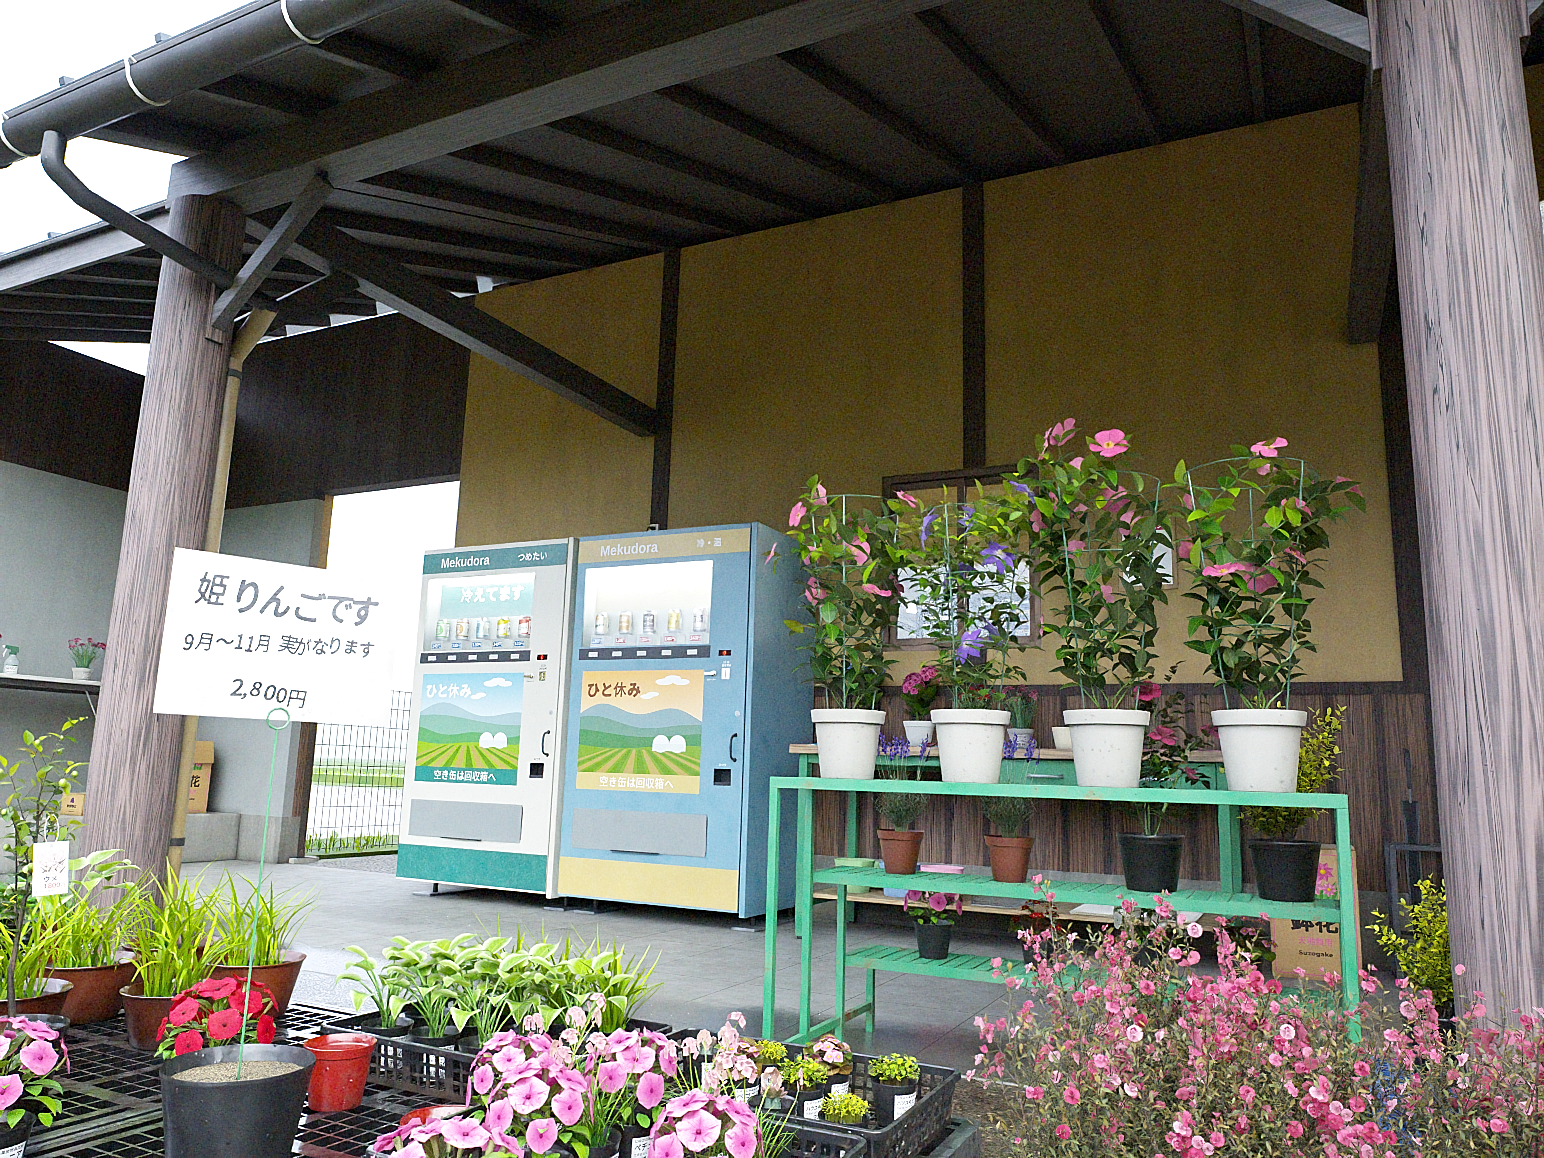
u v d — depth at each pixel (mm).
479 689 5478
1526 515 1727
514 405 6682
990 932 4837
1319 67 4403
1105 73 4161
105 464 7202
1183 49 3977
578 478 6353
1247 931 2443
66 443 6975
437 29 3022
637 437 6210
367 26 2944
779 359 5867
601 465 6292
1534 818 1651
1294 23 2131
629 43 2847
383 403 7218
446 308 4664
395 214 5013
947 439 5344
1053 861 4768
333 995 3174
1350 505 4478
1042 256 5285
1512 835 1662
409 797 5565
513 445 6628
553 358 5329
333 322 7903
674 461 6063
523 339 5127
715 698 4853
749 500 5798
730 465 5891
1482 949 1671
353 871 6636
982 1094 2392
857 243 5773
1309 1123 922
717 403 6000
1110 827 4686
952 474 5327
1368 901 4205
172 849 3432
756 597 4866
